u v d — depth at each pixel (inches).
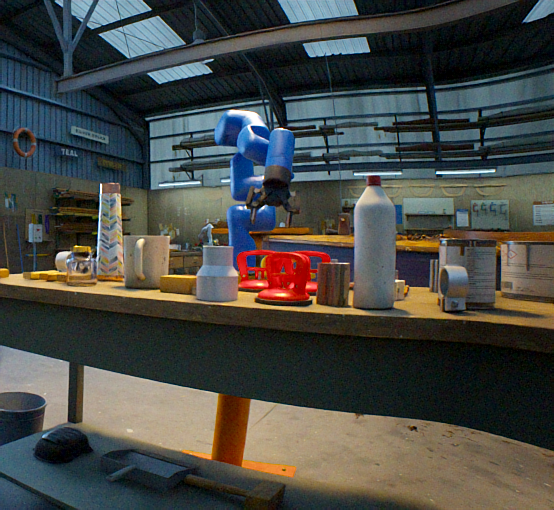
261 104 425.70
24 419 72.88
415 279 77.76
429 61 246.75
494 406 19.96
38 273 56.05
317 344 29.46
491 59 248.58
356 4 246.81
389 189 331.93
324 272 31.45
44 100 413.26
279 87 399.45
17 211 385.48
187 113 487.07
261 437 78.75
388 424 72.05
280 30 125.29
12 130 385.49
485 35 229.90
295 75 370.36
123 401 105.40
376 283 26.95
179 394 108.83
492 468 52.05
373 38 273.70
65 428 62.06
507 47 238.01
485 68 257.00
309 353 29.86
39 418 74.69
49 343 48.44
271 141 46.75
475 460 53.85
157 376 39.20
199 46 146.79
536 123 250.85
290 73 368.06
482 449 56.78
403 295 30.92
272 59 355.29
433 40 245.69
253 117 55.77
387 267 26.63
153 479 49.07
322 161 377.98
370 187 28.13
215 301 35.43
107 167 484.34
